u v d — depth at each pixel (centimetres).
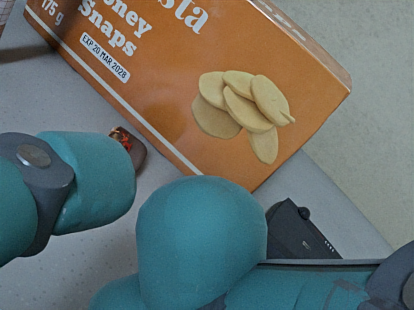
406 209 36.2
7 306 11.7
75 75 24.0
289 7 35.6
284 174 32.7
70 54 23.8
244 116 21.2
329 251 23.6
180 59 21.2
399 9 30.8
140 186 21.1
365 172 37.2
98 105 23.5
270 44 19.2
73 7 22.4
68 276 14.5
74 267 15.0
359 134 36.4
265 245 5.5
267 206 27.7
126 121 24.2
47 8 23.1
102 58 23.0
